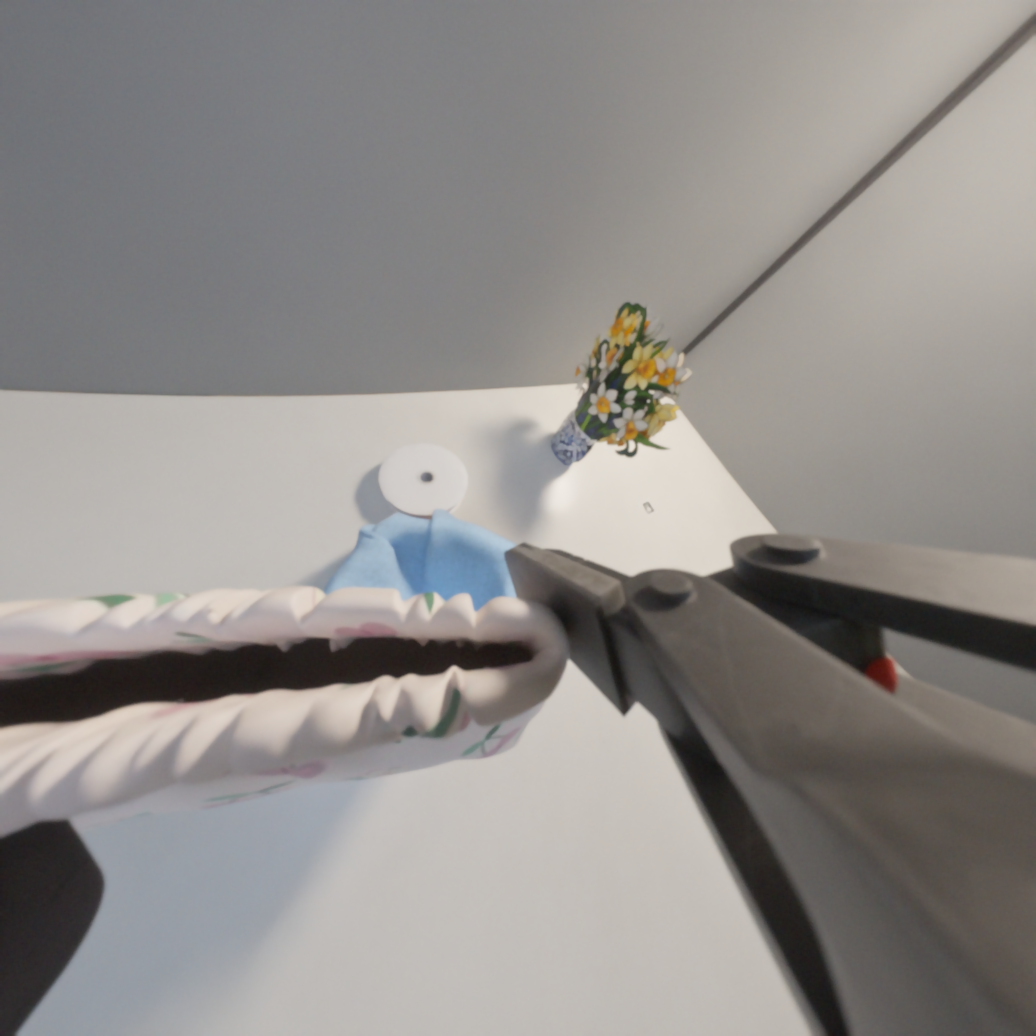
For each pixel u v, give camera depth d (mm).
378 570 234
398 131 250
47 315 279
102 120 215
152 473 322
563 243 384
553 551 65
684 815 382
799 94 388
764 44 330
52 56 200
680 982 323
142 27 198
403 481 385
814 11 334
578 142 306
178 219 250
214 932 235
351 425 431
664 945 327
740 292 719
